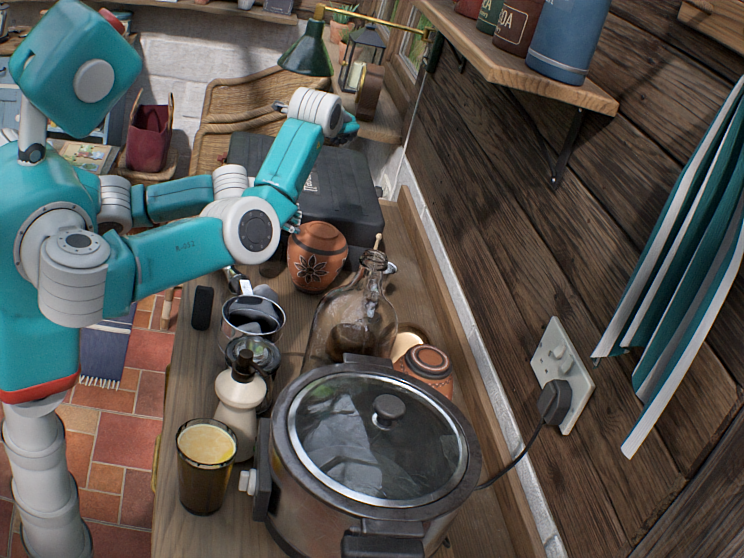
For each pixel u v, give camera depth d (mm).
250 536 803
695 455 604
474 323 1218
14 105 2544
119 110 2910
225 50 3010
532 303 1006
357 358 910
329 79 2701
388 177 1942
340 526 708
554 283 949
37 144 676
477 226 1257
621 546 690
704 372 616
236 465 896
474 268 1244
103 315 665
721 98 626
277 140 850
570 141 935
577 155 925
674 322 602
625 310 683
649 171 752
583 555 759
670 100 719
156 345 2360
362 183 1488
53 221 652
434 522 728
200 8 2727
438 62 1622
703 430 600
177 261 717
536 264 1010
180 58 2991
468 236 1293
